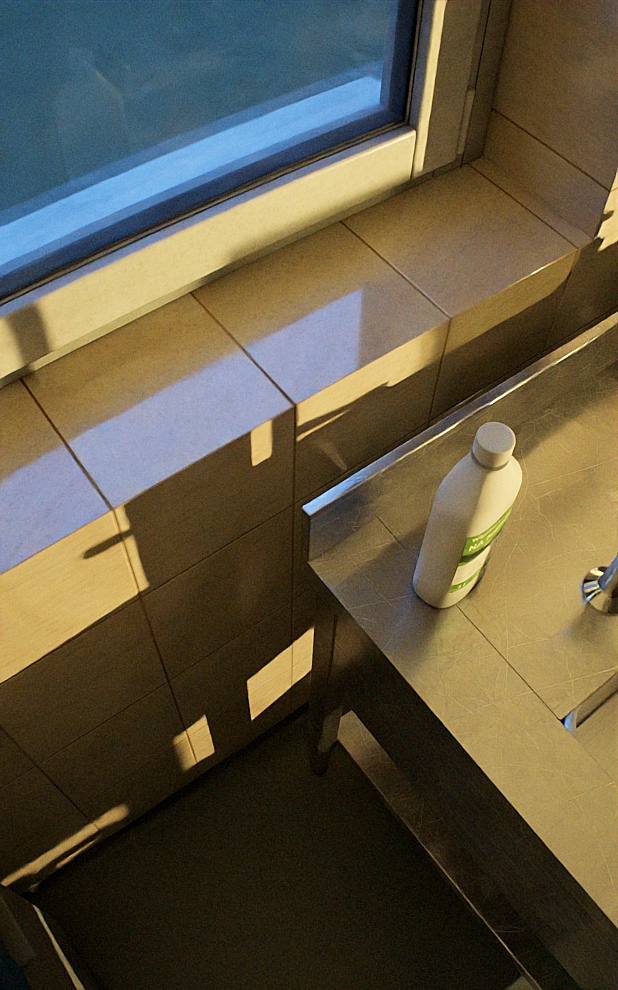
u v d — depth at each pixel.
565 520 1.013
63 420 0.874
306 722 1.740
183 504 0.891
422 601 0.953
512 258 1.021
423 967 1.489
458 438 0.990
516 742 0.869
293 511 1.065
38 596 0.842
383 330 0.950
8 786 1.121
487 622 0.941
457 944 1.512
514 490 0.812
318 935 1.517
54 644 0.929
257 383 0.905
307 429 0.941
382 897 1.557
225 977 1.471
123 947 1.492
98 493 0.829
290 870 1.581
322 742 1.464
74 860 1.537
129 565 0.912
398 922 1.533
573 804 0.834
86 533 0.818
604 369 1.142
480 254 1.022
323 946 1.507
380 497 0.970
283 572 1.178
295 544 1.137
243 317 0.956
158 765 1.438
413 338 0.946
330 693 1.262
